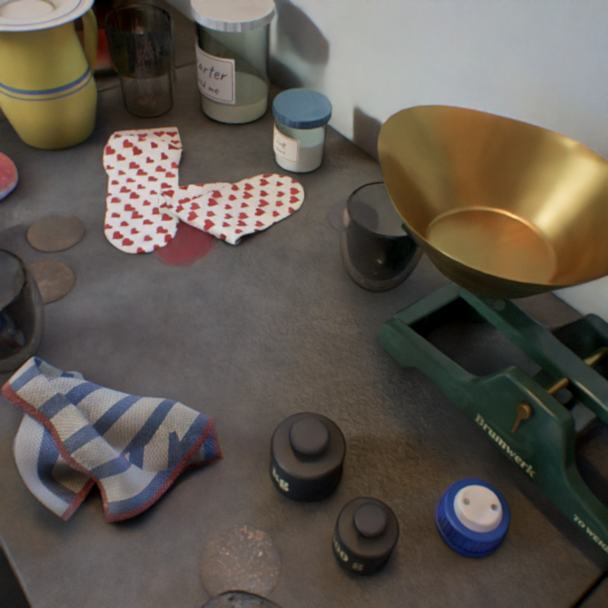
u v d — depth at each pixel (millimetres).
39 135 739
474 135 530
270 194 734
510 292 437
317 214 720
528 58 571
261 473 508
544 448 467
